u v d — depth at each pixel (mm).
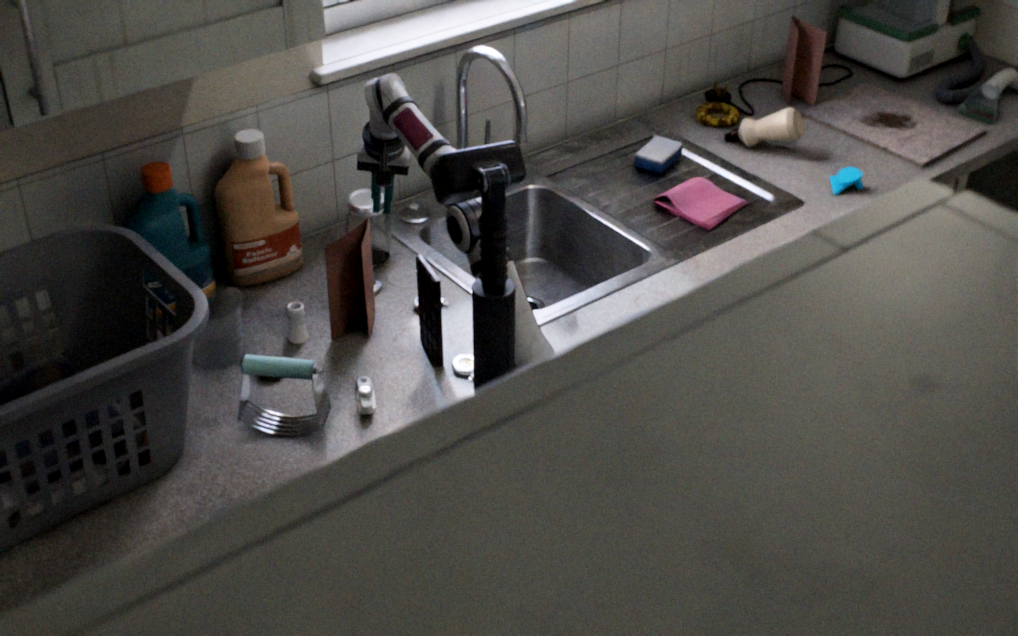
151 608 316
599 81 2850
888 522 344
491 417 383
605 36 2797
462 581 325
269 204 2289
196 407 2067
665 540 338
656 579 326
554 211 2688
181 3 1787
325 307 2308
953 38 3179
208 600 319
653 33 2891
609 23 2787
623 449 368
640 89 2950
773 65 3211
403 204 2610
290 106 2356
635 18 2831
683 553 334
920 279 444
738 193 2676
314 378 1955
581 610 317
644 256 2497
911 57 3094
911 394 390
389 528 341
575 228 2648
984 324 421
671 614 316
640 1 2817
